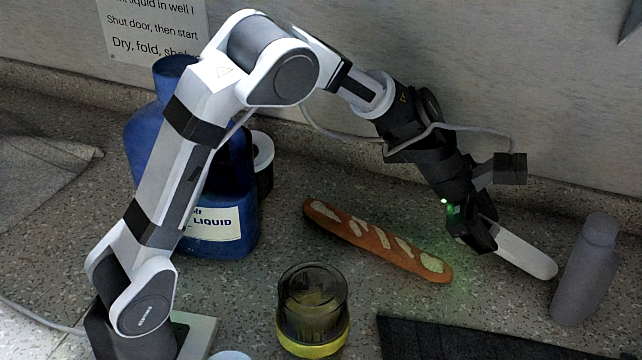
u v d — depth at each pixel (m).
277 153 1.047
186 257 0.863
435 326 0.770
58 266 0.848
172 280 0.612
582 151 0.870
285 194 0.967
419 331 0.764
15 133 1.072
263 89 0.543
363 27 0.869
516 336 0.768
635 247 0.888
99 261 0.644
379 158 0.987
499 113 0.879
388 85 0.683
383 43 0.874
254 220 0.844
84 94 1.138
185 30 0.978
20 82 1.181
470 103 0.885
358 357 0.742
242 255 0.855
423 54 0.862
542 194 0.920
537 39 0.792
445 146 0.758
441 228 0.913
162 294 0.614
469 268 0.853
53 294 0.810
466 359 0.736
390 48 0.875
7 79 1.189
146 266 0.599
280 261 0.859
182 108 0.555
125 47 1.045
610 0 0.732
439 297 0.814
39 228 0.904
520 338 0.758
